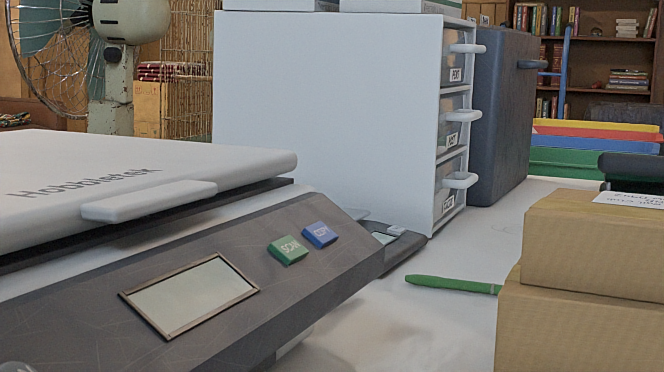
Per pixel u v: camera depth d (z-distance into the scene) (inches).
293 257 19.76
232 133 43.57
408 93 40.16
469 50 41.65
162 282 16.01
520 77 55.13
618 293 21.44
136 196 17.27
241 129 43.36
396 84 40.30
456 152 45.34
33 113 208.85
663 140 88.80
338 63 41.13
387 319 28.65
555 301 21.28
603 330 20.97
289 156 25.02
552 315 21.35
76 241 16.59
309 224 22.25
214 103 43.69
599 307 20.93
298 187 24.98
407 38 39.82
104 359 13.35
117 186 17.92
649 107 142.83
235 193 22.66
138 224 18.35
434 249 39.15
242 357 16.21
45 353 12.70
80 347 13.25
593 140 87.98
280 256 19.64
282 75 42.20
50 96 262.78
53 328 13.25
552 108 207.13
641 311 20.61
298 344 25.93
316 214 23.07
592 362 21.17
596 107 132.02
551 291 21.93
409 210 40.91
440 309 29.98
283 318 17.86
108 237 17.30
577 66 213.58
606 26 209.90
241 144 43.48
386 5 40.21
